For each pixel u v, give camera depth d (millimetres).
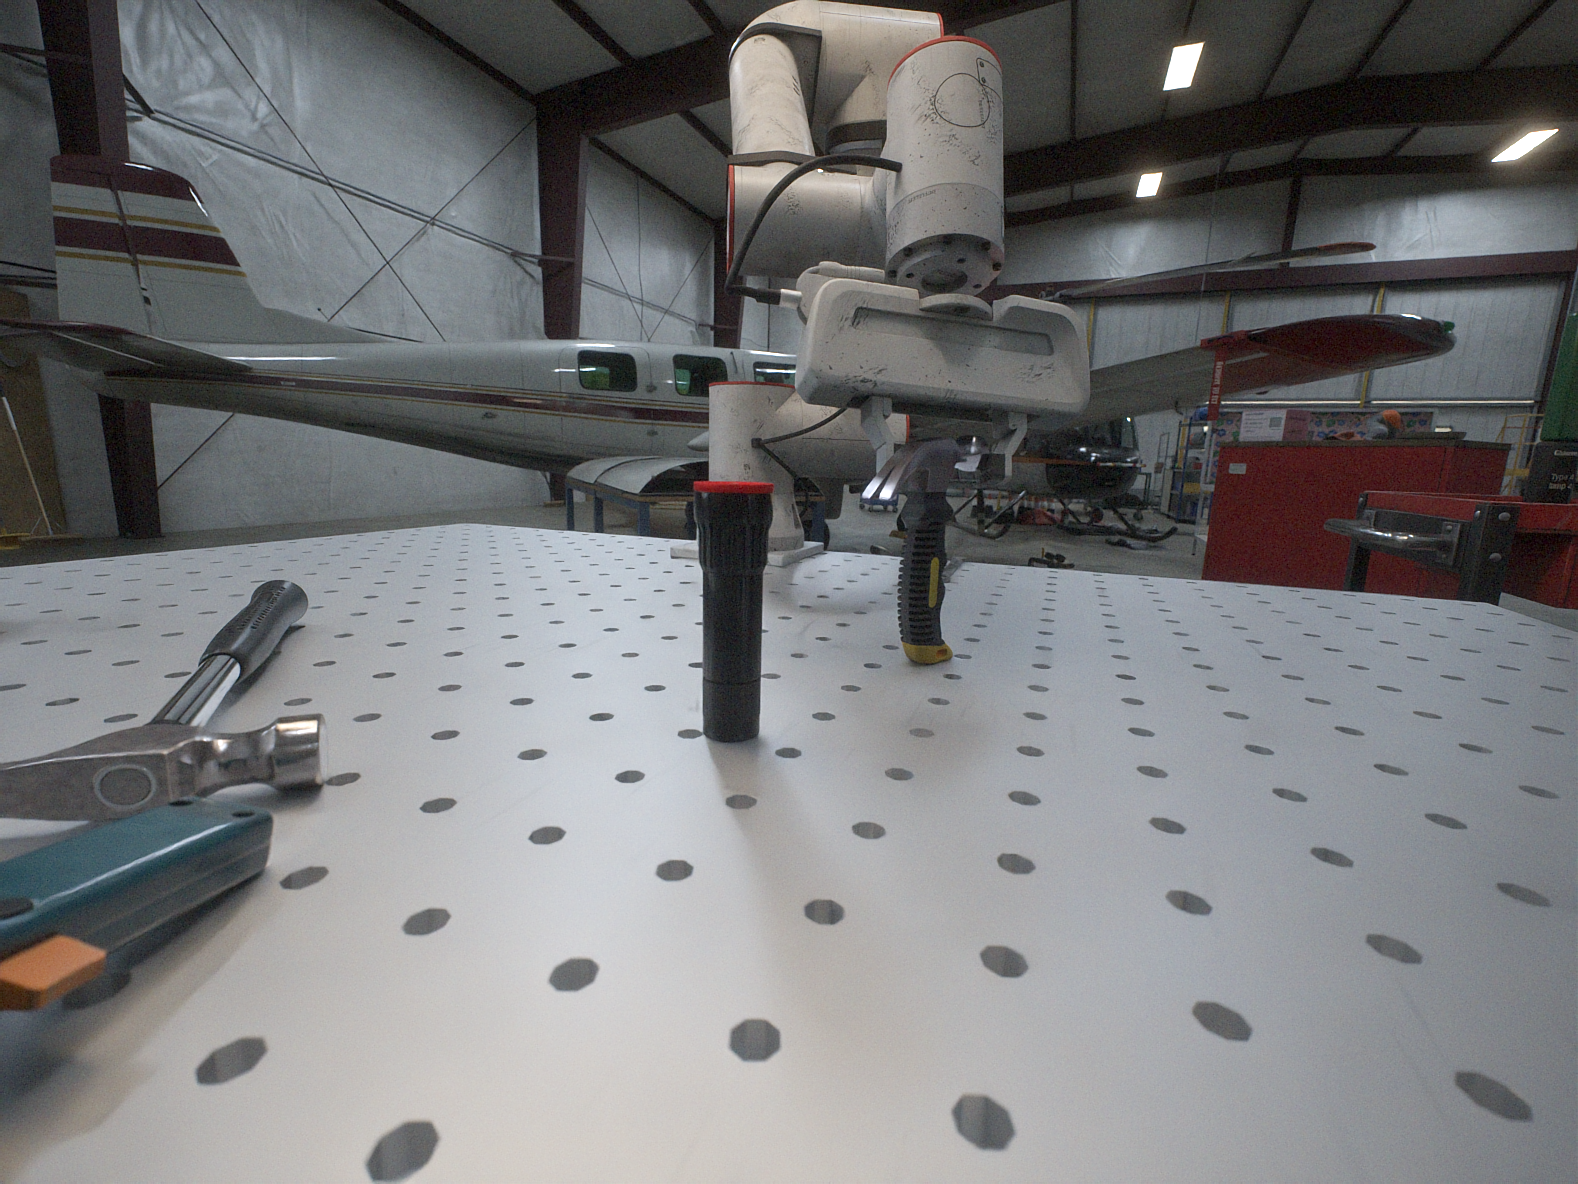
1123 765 315
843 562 911
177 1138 135
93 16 5620
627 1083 149
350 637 490
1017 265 17579
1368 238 14959
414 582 696
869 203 535
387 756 303
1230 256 15911
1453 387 14839
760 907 208
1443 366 14839
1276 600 728
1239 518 3910
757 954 189
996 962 196
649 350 6388
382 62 8779
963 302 439
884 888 219
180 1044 156
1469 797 293
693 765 303
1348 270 14990
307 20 7917
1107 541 8529
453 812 258
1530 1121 146
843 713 370
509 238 10959
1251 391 3162
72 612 538
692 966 184
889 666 456
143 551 5849
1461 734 364
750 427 872
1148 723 367
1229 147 12710
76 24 5808
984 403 453
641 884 218
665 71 10212
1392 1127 144
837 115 808
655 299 14830
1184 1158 136
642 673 427
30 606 553
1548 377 14157
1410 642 561
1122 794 287
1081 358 466
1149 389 3121
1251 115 12517
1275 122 12408
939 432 4270
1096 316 17047
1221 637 560
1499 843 257
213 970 178
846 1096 147
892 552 7112
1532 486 982
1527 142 12366
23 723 327
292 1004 168
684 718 356
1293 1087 152
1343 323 2250
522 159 11058
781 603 644
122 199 4972
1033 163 13920
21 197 5931
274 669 416
